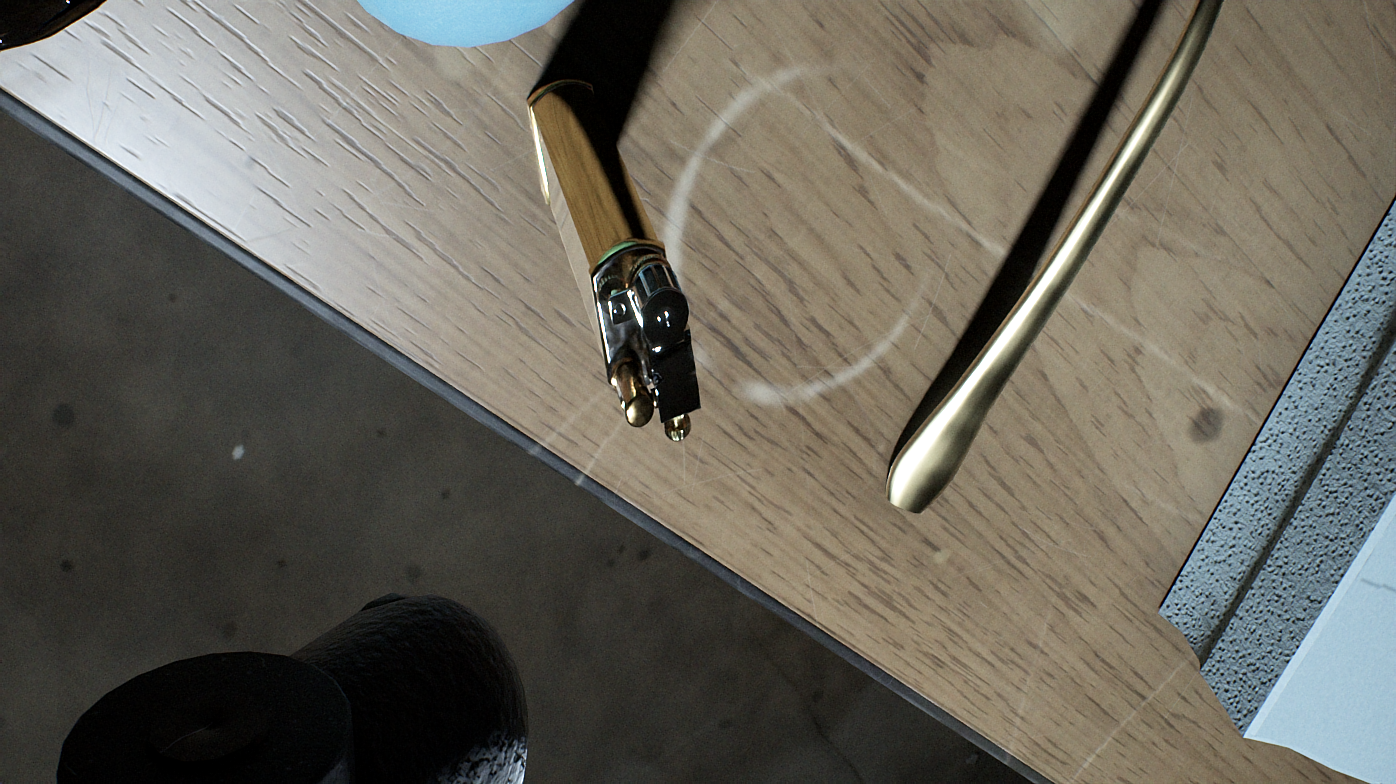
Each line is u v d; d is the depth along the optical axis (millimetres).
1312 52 375
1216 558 435
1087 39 352
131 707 123
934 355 379
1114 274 386
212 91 292
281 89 296
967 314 377
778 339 361
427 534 1254
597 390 351
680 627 1390
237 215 304
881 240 358
